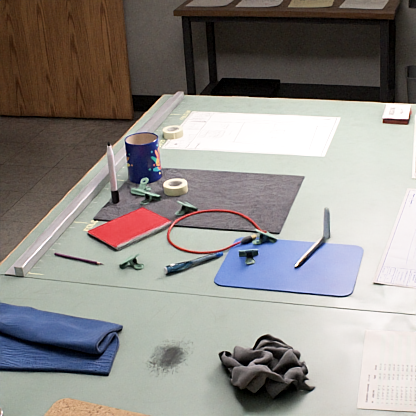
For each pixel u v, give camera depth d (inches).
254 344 59.56
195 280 67.64
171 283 67.47
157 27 198.67
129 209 79.12
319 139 91.44
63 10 195.83
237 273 67.95
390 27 180.26
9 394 56.13
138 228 75.12
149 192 80.88
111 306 65.05
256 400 54.16
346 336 59.63
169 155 90.16
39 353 59.83
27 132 201.63
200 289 66.41
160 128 97.25
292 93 187.10
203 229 75.10
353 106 99.73
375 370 55.92
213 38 192.74
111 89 201.12
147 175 83.43
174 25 197.33
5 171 181.83
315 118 96.97
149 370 57.67
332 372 56.15
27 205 166.22
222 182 83.00
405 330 59.72
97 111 204.60
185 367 57.73
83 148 190.24
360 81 190.89
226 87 193.00
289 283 66.12
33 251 71.65
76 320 63.17
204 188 82.07
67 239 75.06
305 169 84.87
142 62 203.48
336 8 167.66
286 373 54.60
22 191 172.17
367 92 184.97
